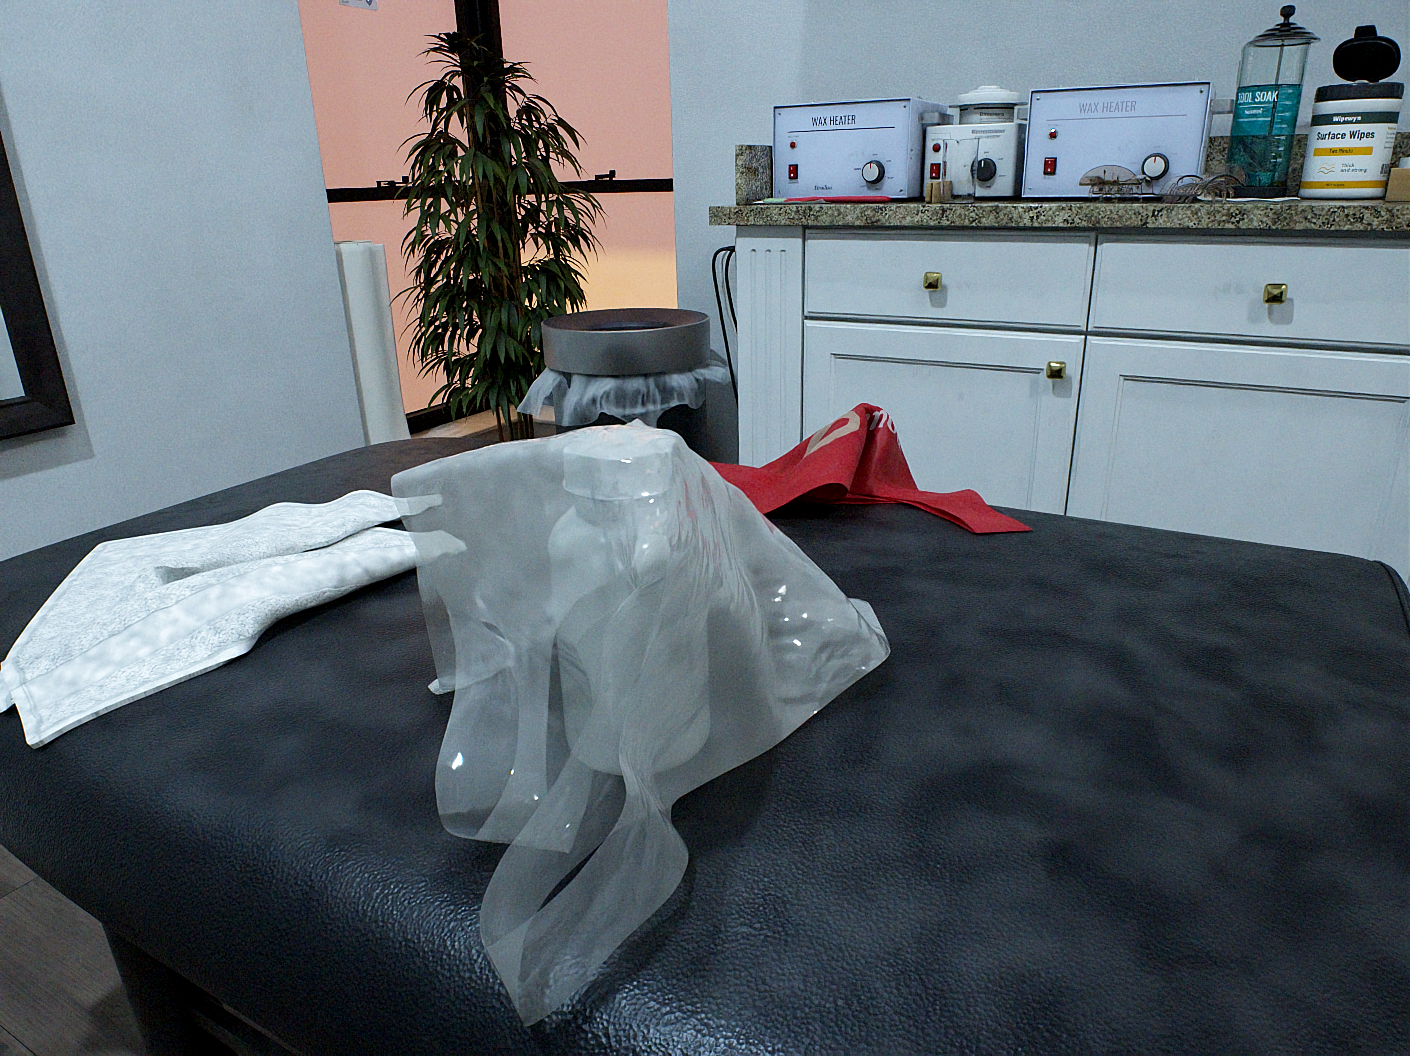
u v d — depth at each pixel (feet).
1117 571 2.243
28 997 3.832
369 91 7.365
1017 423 4.925
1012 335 4.777
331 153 7.156
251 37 5.865
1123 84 4.539
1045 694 1.715
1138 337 4.551
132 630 1.943
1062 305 4.600
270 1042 2.862
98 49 5.098
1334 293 4.024
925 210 4.701
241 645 1.952
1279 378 4.238
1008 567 2.274
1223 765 1.509
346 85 7.172
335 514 2.583
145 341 5.598
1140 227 4.253
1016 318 4.729
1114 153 4.615
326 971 1.307
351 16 7.107
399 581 2.277
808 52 6.360
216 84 5.719
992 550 2.385
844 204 5.018
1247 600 2.091
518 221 7.525
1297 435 4.298
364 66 7.285
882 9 6.037
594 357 6.229
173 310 5.718
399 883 1.359
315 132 6.382
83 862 1.589
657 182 7.736
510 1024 1.176
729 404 7.577
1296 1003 1.079
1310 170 4.590
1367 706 1.699
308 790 1.553
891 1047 1.067
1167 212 4.178
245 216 6.034
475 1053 1.176
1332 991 1.096
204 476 6.073
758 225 5.176
